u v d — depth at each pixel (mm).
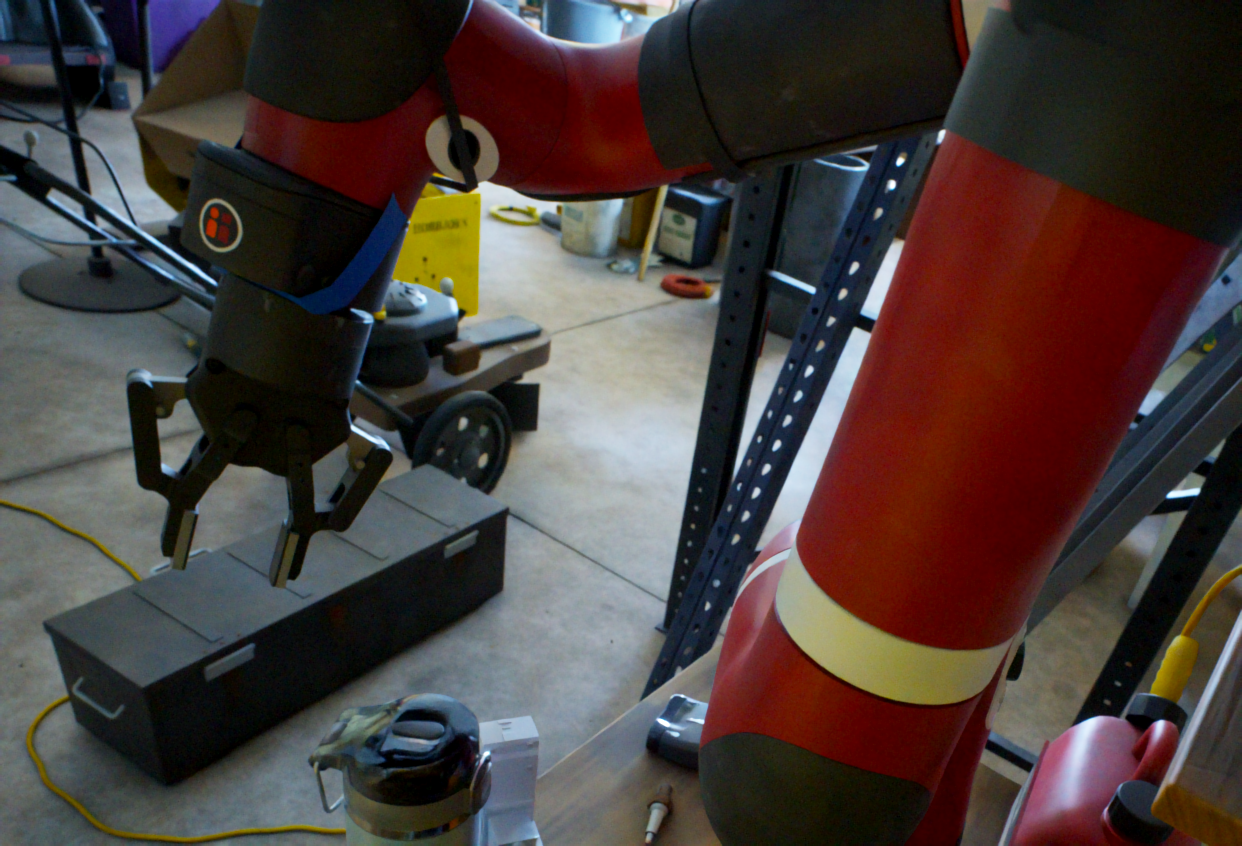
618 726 985
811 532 405
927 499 359
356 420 3058
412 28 458
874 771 439
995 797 1025
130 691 1729
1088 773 824
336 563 2068
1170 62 277
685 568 2437
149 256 3659
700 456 2256
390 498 2298
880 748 429
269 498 2643
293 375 515
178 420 2843
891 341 354
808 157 531
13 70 5038
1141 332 321
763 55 486
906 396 350
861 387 373
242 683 1892
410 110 478
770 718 447
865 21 455
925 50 450
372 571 2073
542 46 536
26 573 2223
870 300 5129
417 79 469
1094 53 281
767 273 1987
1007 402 334
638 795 919
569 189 585
